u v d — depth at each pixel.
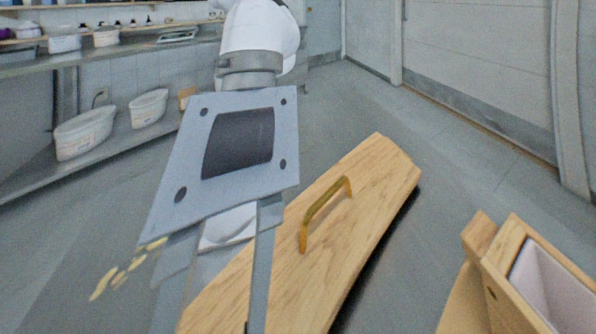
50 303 0.267
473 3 1.484
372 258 0.266
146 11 1.620
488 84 1.447
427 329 0.230
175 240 0.117
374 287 0.247
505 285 0.206
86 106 1.501
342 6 2.787
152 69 1.662
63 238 0.986
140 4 1.590
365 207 0.295
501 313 0.209
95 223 0.326
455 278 0.259
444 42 1.680
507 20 1.335
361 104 0.557
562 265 0.226
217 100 0.150
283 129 0.153
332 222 0.278
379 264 0.262
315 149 0.408
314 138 0.436
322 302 0.225
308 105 0.554
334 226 0.275
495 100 1.425
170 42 1.333
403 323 0.231
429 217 0.306
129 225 0.315
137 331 0.238
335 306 0.224
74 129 1.185
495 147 1.344
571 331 0.229
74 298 0.266
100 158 1.190
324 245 0.259
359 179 0.330
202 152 0.131
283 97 0.167
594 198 1.099
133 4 1.570
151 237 0.111
